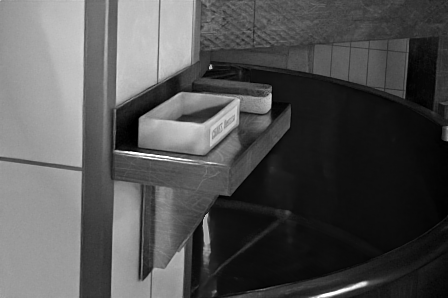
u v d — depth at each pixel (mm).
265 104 880
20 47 741
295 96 4156
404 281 2134
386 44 5025
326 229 4094
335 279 2014
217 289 3522
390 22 3287
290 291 1943
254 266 3724
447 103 3630
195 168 727
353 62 5087
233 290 3517
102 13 716
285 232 4064
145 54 808
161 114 791
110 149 745
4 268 776
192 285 3548
